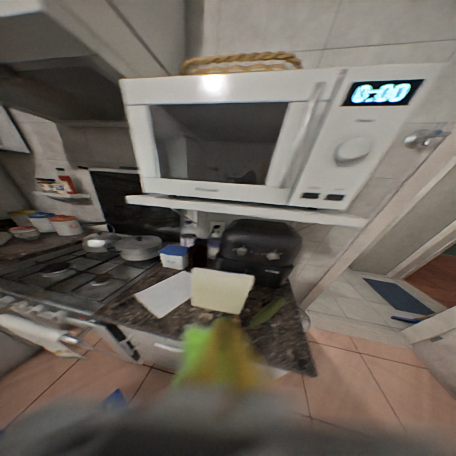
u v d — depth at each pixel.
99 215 0.935
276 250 0.420
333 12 0.353
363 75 0.190
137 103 0.260
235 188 0.310
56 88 0.369
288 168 0.234
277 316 0.431
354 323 1.229
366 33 0.360
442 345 0.901
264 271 0.478
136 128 0.284
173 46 0.394
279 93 0.215
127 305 0.429
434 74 0.178
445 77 0.372
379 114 0.206
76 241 0.821
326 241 0.703
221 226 0.772
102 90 0.362
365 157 0.236
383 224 0.603
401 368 0.929
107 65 0.276
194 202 0.327
